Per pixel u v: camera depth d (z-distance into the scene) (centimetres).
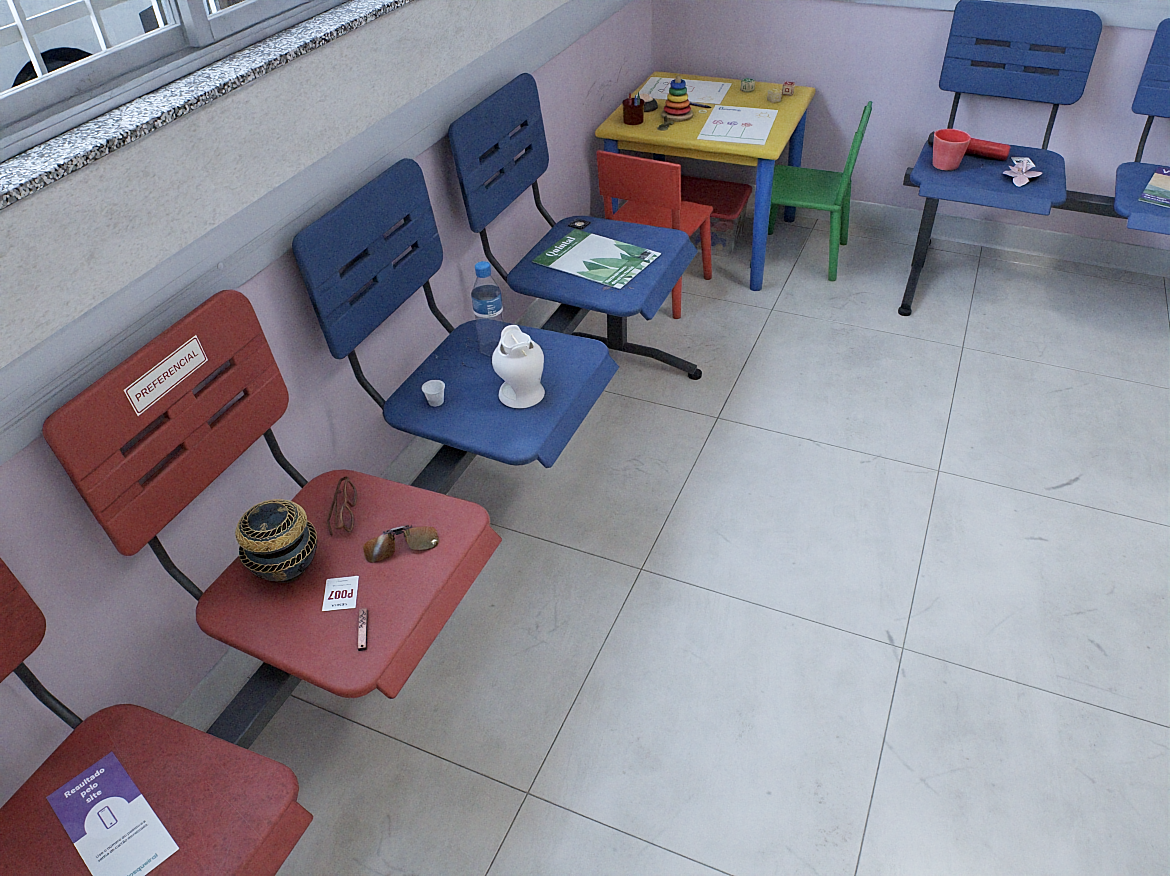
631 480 231.0
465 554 156.0
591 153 296.6
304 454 191.7
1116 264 303.0
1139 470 226.8
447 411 186.3
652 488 228.5
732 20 306.2
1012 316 282.7
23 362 124.0
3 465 126.1
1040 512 217.0
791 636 191.9
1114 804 160.3
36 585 136.1
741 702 180.0
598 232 244.1
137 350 142.2
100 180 129.7
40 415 128.5
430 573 152.5
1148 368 259.5
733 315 288.4
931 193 261.6
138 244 138.8
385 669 138.5
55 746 146.7
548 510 223.8
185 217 146.2
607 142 285.9
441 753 173.7
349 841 160.7
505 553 213.3
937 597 198.4
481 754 173.3
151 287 141.7
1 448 123.9
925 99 296.5
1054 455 232.4
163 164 139.4
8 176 118.7
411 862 157.5
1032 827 157.8
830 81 305.6
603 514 222.0
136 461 138.0
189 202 146.2
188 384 145.0
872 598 198.9
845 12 289.9
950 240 321.4
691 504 223.6
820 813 161.6
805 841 157.8
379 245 184.8
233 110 150.0
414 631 144.2
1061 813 159.5
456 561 154.5
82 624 146.2
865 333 278.1
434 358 201.2
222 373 152.5
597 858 157.0
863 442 239.1
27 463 129.7
